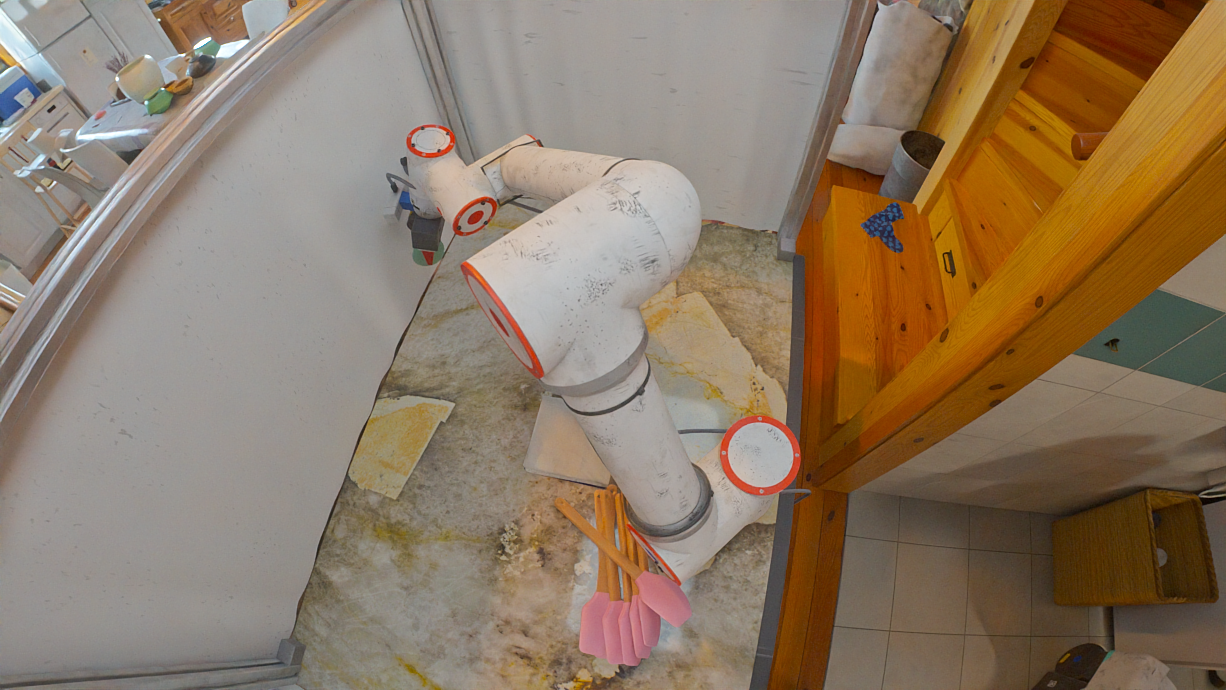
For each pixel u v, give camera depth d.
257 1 2.226
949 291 1.532
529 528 0.795
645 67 0.818
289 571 0.686
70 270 0.286
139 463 0.408
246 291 0.562
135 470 0.402
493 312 0.383
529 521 0.801
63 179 1.666
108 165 1.641
